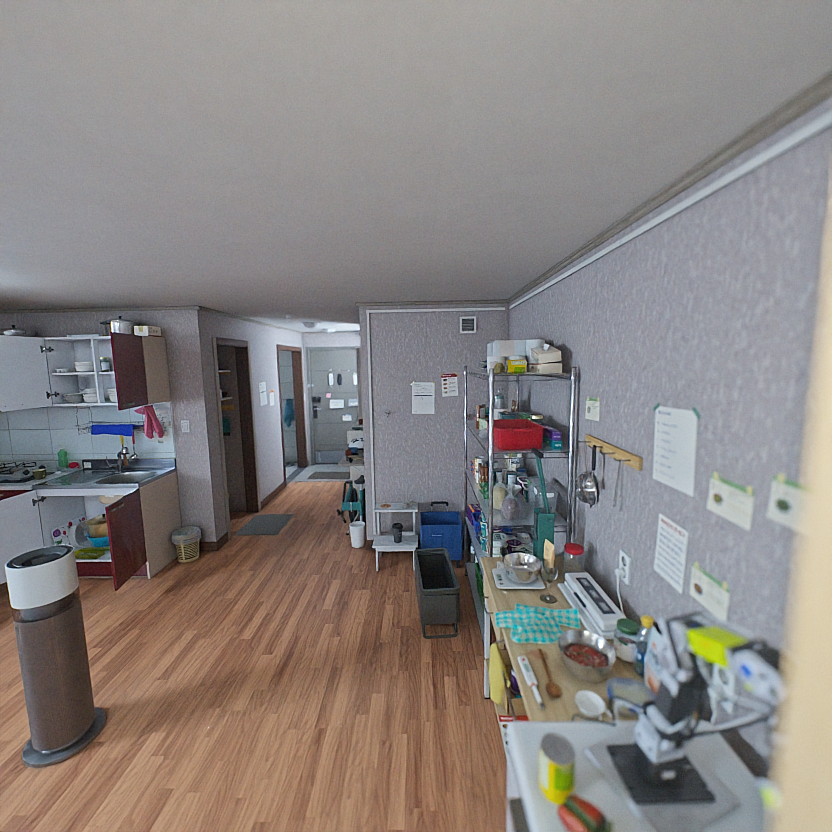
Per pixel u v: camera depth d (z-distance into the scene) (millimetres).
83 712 1972
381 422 3794
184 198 1302
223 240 1750
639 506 1517
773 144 924
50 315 3716
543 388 2674
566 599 1744
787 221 892
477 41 682
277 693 2247
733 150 1017
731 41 691
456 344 3694
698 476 1192
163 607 3064
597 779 930
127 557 3156
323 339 6972
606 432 1777
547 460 2614
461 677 2337
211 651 2585
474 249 1963
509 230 1683
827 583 236
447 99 832
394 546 3480
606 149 1043
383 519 3911
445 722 2048
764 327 956
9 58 701
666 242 1327
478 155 1062
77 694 1943
